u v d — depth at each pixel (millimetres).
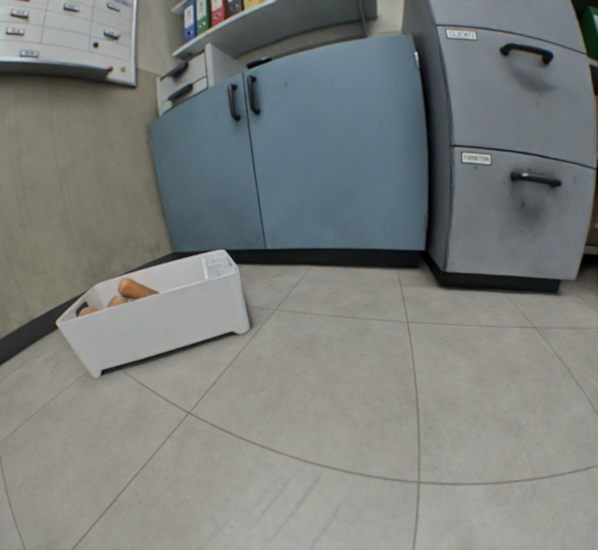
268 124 635
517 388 215
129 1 394
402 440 209
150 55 669
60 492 116
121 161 735
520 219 362
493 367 267
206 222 905
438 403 243
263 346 422
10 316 373
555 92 185
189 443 230
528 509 76
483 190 381
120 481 162
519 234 376
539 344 270
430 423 219
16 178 346
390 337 397
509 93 252
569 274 333
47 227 491
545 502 70
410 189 572
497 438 166
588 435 93
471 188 392
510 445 150
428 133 540
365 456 201
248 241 865
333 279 698
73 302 609
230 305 431
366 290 598
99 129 594
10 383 266
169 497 158
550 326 298
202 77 636
